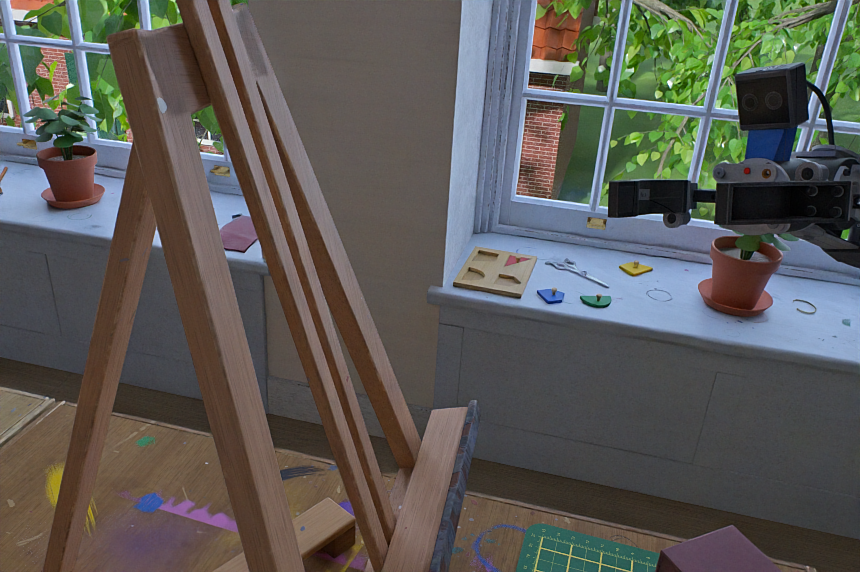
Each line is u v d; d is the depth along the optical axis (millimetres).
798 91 518
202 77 358
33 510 643
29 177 2210
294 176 449
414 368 1814
